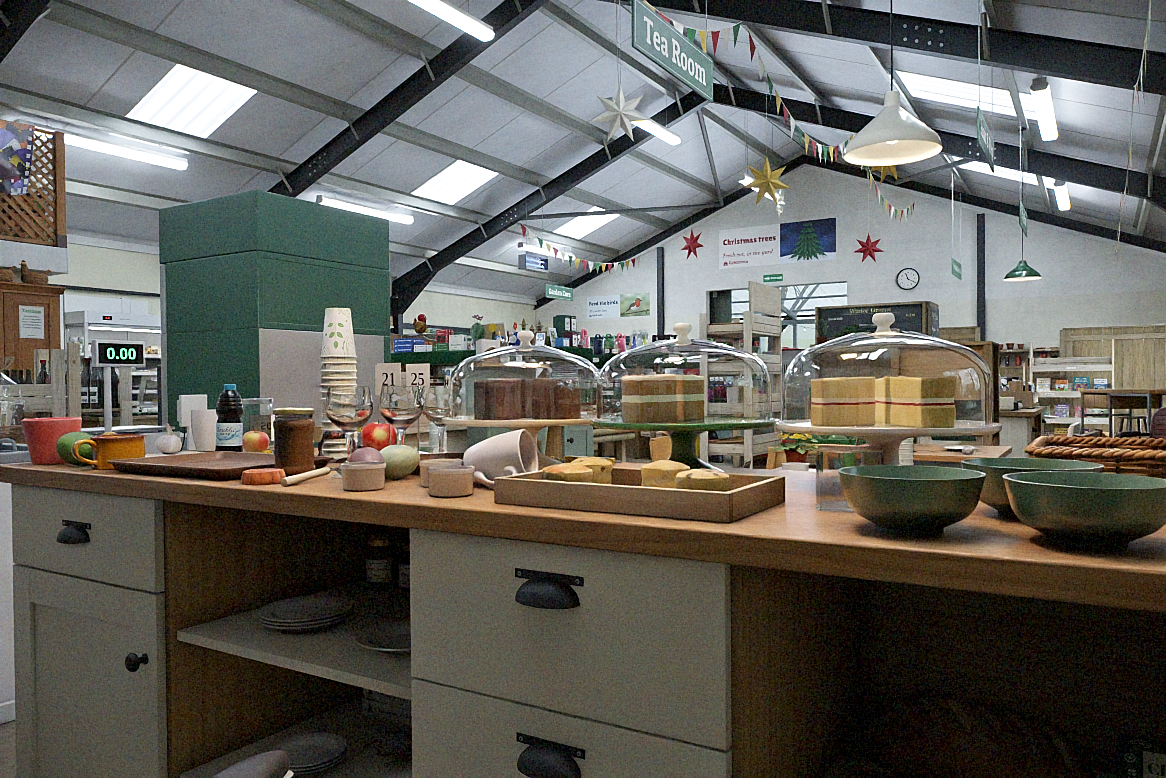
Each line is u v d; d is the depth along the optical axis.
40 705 1.743
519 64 10.526
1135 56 6.144
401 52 9.554
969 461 1.043
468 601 1.124
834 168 15.916
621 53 10.943
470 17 7.547
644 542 0.959
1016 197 14.240
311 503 1.254
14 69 7.940
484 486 1.327
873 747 1.244
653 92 12.292
